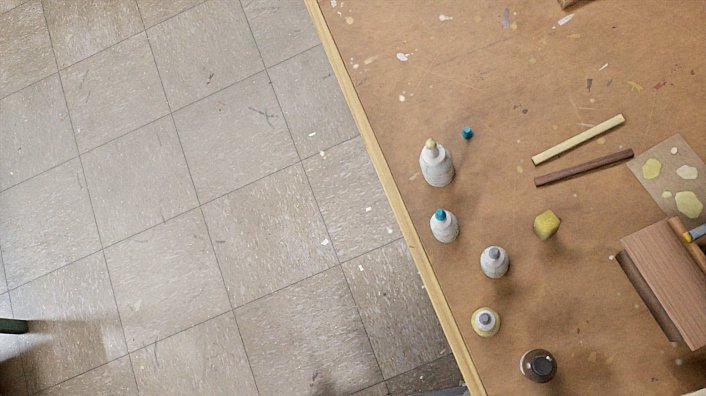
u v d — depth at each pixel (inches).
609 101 30.84
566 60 31.86
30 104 75.98
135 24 75.78
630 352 27.70
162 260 66.74
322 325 61.23
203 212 67.20
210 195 67.56
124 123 72.36
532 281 29.38
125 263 67.59
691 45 30.70
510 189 30.74
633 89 30.74
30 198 72.40
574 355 28.16
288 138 67.36
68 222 70.47
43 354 66.82
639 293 28.04
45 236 70.63
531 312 29.03
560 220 29.84
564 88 31.50
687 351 27.24
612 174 29.89
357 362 59.58
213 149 68.96
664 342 27.52
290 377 60.56
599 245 29.17
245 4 73.12
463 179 31.38
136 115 72.30
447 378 57.47
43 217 71.35
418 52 33.75
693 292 25.84
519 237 30.04
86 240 69.36
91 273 68.15
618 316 28.19
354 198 63.97
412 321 59.49
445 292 30.10
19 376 66.74
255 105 69.29
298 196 65.35
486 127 31.83
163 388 62.99
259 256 64.52
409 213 31.53
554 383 28.03
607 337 28.06
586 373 27.86
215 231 66.32
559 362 28.21
